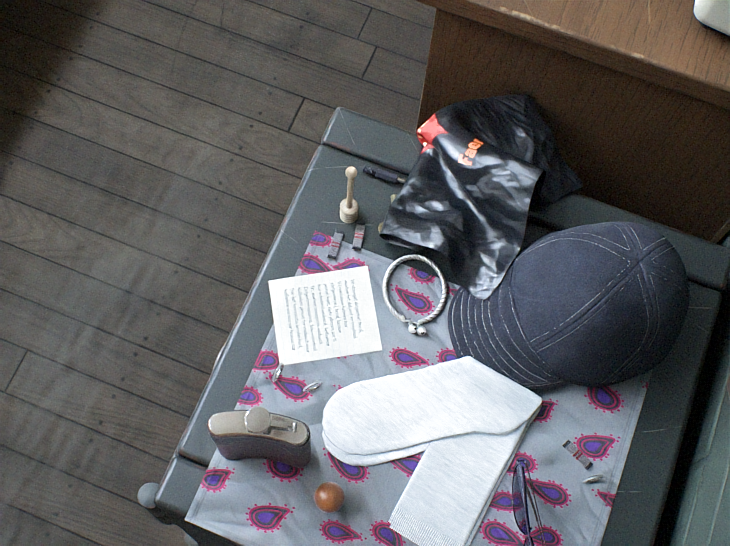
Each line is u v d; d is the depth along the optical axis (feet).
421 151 3.758
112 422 5.839
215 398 3.447
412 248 3.606
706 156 3.773
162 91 6.660
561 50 3.470
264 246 6.265
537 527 3.303
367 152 3.808
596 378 3.356
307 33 6.849
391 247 3.666
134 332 6.043
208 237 6.280
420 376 3.470
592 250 3.208
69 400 5.883
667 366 3.519
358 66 6.760
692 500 3.340
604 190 4.275
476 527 3.293
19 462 5.745
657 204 4.208
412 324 3.534
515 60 3.707
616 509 3.334
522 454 3.391
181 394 5.908
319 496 3.210
